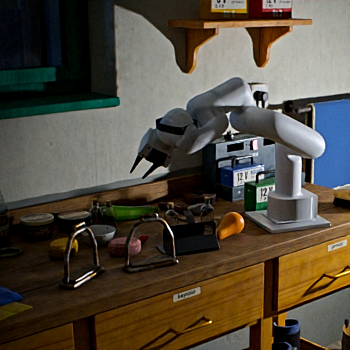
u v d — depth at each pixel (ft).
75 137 7.827
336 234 7.923
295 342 9.307
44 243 7.229
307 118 9.800
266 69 9.467
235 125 7.223
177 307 6.667
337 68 10.376
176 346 6.767
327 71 10.250
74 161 7.888
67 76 8.015
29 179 7.581
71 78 8.053
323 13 9.941
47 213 7.469
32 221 7.214
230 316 7.157
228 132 8.903
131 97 8.183
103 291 6.143
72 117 7.747
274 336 9.350
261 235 7.572
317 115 9.759
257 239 7.452
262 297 7.405
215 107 6.819
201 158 9.070
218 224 7.889
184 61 8.559
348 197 8.476
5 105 7.349
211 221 7.092
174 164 8.809
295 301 7.767
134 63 8.108
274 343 8.857
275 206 7.820
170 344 6.711
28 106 7.303
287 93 9.820
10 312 5.708
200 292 6.817
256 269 7.254
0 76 7.502
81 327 6.068
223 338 10.056
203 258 6.917
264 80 9.487
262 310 7.449
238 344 10.288
